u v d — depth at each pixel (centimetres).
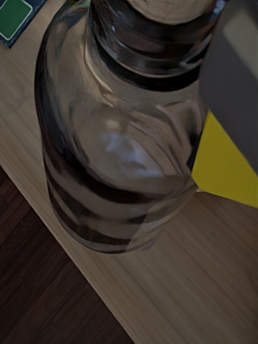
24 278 132.1
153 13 6.1
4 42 53.9
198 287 37.9
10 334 128.4
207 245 38.6
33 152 48.1
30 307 128.7
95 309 121.6
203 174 7.4
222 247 38.1
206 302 37.3
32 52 52.4
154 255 40.0
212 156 6.4
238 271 37.1
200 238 39.0
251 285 36.4
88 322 121.2
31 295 129.7
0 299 132.9
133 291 39.8
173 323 37.7
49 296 127.6
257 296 36.0
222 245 38.2
